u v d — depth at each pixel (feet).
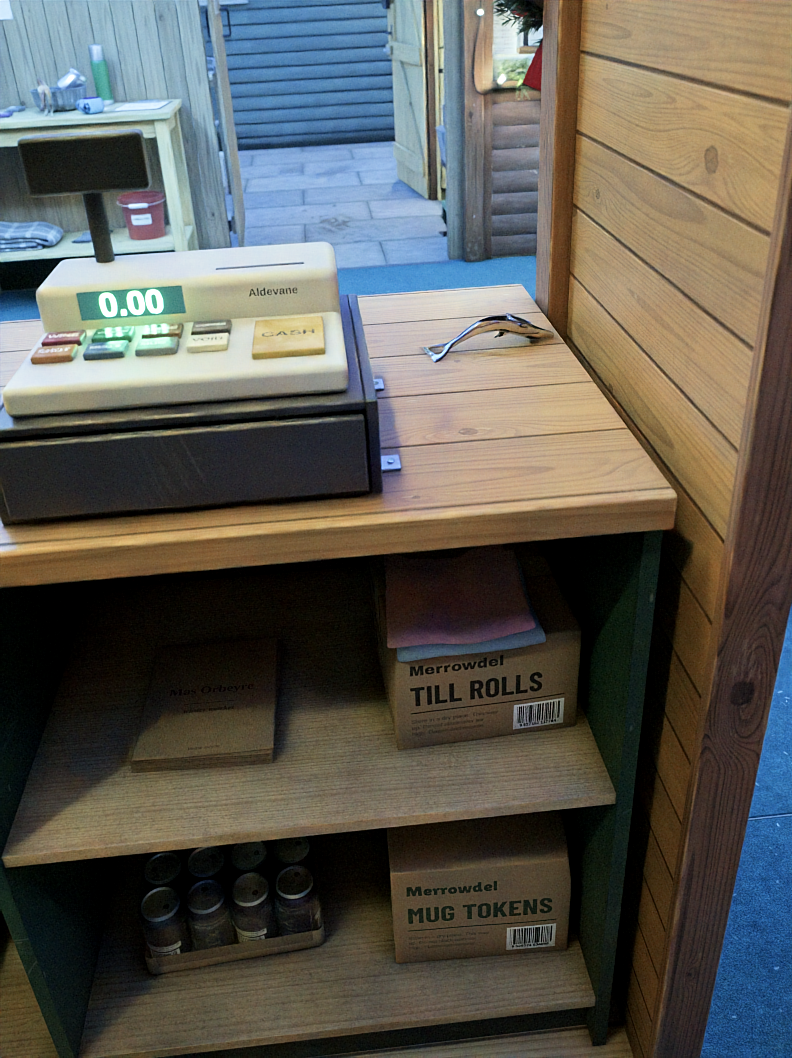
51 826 3.753
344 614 4.908
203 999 4.535
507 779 3.857
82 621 4.962
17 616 4.038
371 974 4.608
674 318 3.185
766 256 2.490
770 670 3.097
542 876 4.388
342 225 20.089
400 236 19.019
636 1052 4.496
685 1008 4.014
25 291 16.778
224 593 5.128
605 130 3.751
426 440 3.383
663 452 3.406
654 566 3.206
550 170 4.280
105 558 2.881
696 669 3.264
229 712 4.189
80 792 3.905
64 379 2.880
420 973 4.601
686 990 3.949
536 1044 4.633
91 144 3.273
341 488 2.983
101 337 3.135
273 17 27.843
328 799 3.808
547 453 3.248
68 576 2.900
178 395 2.882
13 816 3.795
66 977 4.263
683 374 3.147
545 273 4.547
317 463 2.931
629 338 3.677
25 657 4.092
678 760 3.533
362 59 28.617
